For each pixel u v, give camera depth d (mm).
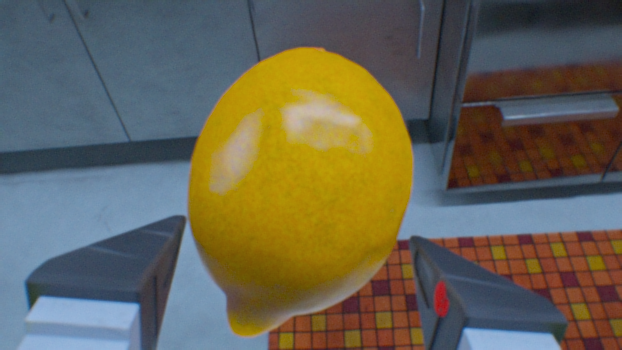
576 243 1402
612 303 1285
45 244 1530
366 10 1261
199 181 162
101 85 1398
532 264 1371
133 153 1747
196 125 1522
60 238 1540
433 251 171
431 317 154
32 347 113
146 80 1392
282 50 1338
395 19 1283
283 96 158
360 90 165
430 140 1556
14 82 1378
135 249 144
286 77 162
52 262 129
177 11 1242
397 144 168
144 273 129
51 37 1280
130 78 1385
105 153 1756
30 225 1579
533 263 1372
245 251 153
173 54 1334
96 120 1492
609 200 1489
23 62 1332
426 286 164
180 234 172
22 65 1338
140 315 125
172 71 1374
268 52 1341
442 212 1504
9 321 1375
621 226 1431
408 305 1322
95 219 1577
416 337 1266
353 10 1259
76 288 120
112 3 1219
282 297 159
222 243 156
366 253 160
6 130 1506
